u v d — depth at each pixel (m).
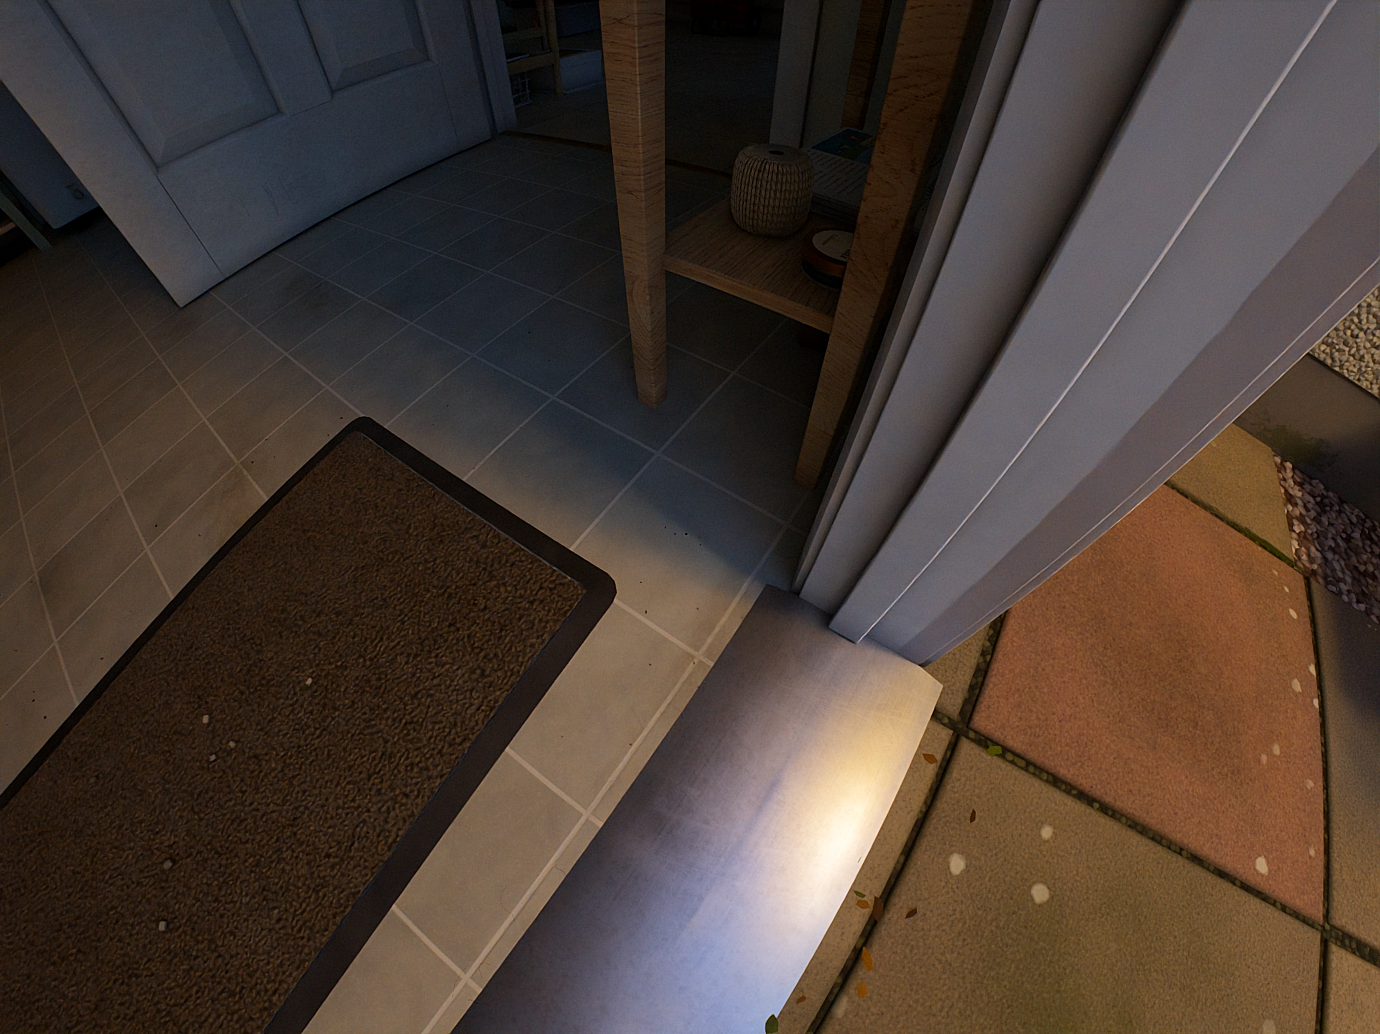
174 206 0.582
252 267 0.748
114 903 0.238
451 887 0.294
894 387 0.219
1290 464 0.580
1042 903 0.296
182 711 0.328
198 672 0.349
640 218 0.355
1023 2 0.094
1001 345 0.170
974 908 0.298
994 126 0.120
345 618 0.392
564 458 0.503
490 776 0.340
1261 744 0.353
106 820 0.269
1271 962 0.250
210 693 0.341
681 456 0.510
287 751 0.325
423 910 0.283
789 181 0.373
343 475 0.475
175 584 0.399
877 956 0.283
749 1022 0.255
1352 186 0.073
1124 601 0.439
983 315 0.169
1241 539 0.490
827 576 0.372
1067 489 0.198
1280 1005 0.232
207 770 0.306
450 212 0.825
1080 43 0.091
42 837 0.250
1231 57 0.069
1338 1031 0.214
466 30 0.832
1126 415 0.158
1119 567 0.461
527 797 0.334
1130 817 0.329
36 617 0.358
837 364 0.362
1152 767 0.349
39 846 0.246
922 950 0.284
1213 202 0.097
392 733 0.344
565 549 0.446
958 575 0.285
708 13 2.103
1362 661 0.397
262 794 0.304
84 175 0.452
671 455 0.510
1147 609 0.435
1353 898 0.267
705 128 1.114
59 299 0.746
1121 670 0.400
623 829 0.323
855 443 0.267
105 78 0.418
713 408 0.548
